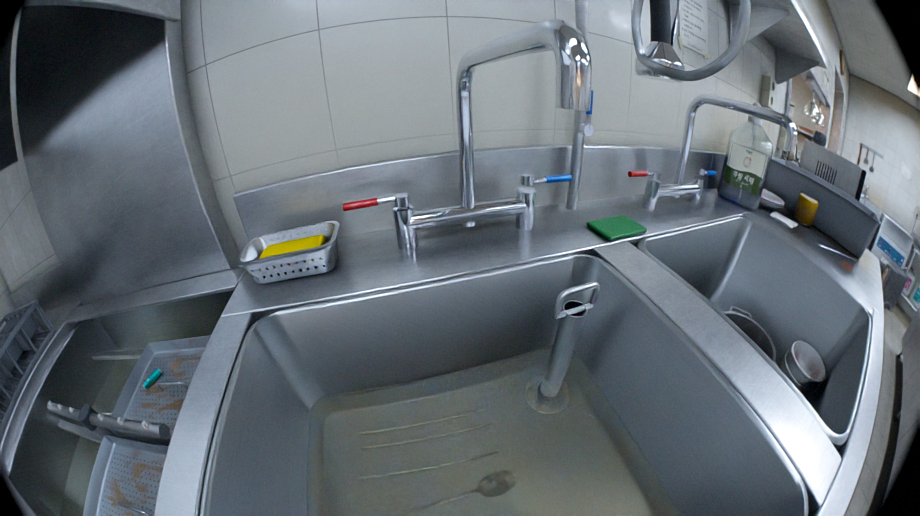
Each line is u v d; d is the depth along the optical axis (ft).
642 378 1.008
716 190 2.144
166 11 0.518
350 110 1.307
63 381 0.673
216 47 0.904
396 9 1.078
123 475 0.518
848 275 0.764
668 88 1.589
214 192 1.277
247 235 1.418
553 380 1.382
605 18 1.256
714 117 1.813
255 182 1.351
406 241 1.391
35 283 0.771
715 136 1.931
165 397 0.988
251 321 1.038
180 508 0.351
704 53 1.436
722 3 1.158
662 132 1.788
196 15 0.754
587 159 1.694
